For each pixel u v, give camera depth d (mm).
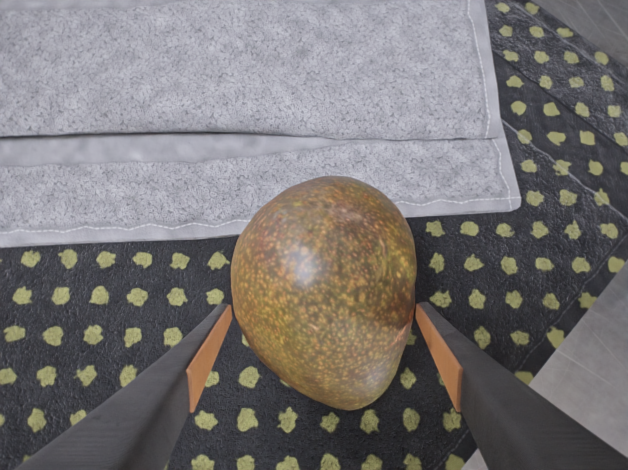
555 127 255
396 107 236
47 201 228
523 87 263
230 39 241
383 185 236
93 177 233
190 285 220
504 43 272
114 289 218
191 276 221
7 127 229
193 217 227
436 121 238
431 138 243
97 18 247
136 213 227
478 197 235
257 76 236
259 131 236
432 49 247
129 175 234
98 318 213
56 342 209
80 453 84
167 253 224
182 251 225
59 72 235
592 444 85
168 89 233
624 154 250
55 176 232
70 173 233
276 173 236
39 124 228
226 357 209
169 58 239
